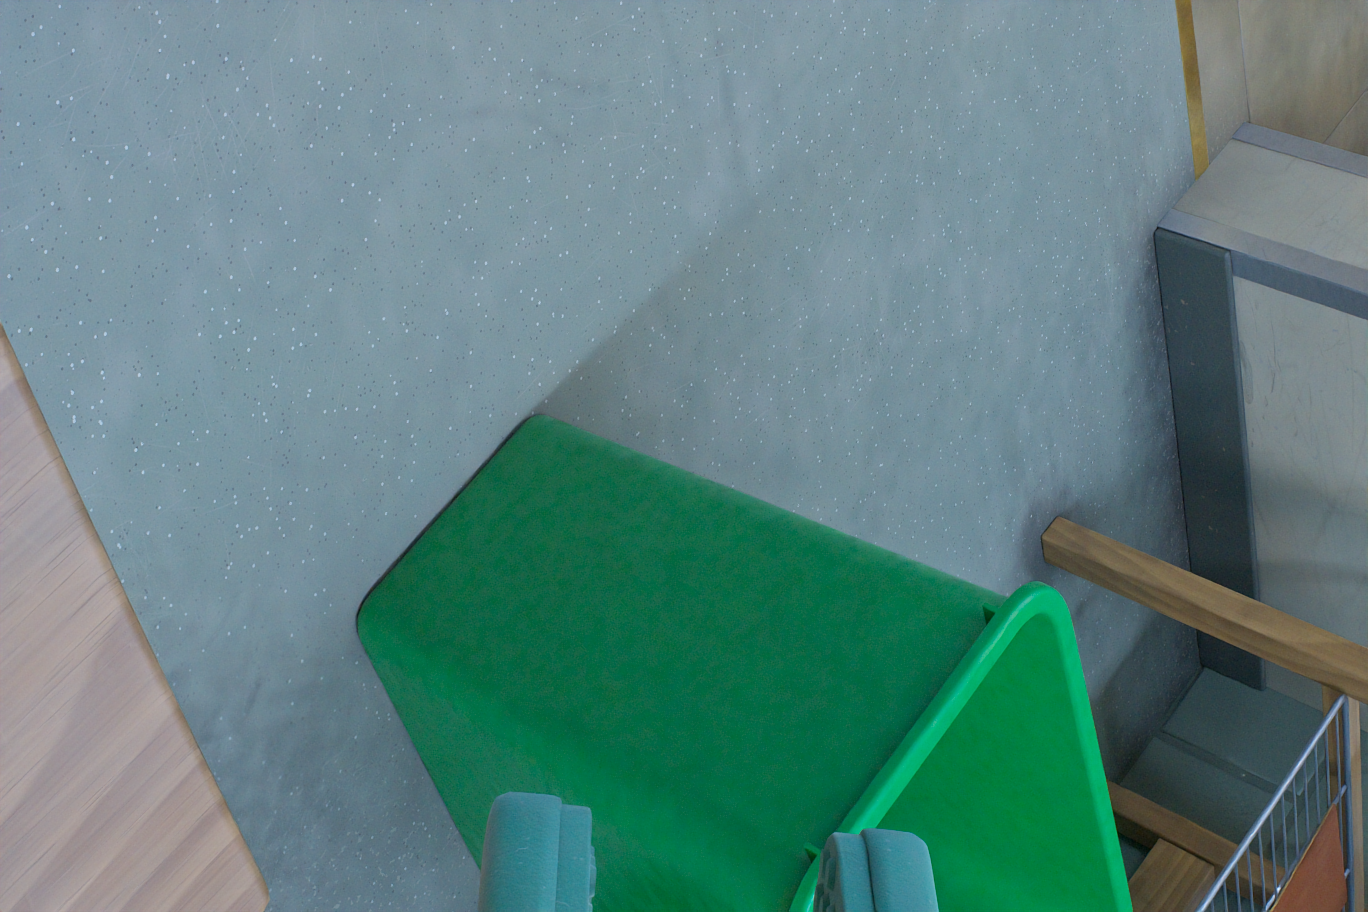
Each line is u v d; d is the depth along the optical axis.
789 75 1.794
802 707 1.349
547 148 1.607
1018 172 2.085
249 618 1.504
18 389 0.468
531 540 1.555
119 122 1.322
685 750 1.359
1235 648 2.595
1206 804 2.507
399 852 1.676
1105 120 2.182
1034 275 2.152
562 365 1.678
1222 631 2.143
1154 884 2.386
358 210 1.487
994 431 2.167
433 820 1.696
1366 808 2.432
